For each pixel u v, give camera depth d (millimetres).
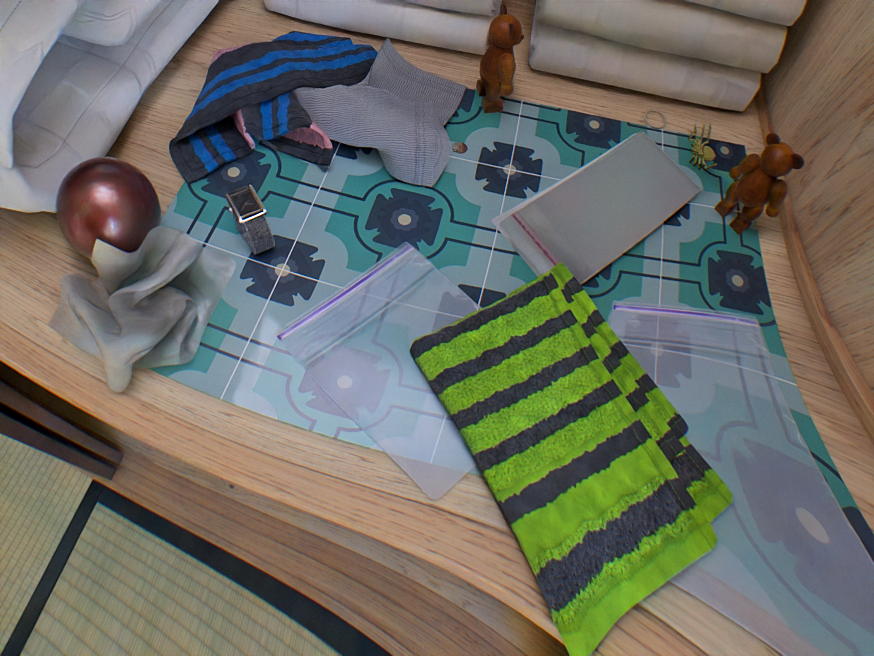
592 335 434
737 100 605
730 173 512
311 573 816
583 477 342
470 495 351
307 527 863
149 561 830
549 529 318
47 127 554
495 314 455
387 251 531
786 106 566
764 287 455
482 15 702
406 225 552
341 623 776
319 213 565
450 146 587
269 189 587
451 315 477
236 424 401
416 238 540
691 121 628
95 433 984
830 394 391
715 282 466
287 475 367
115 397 411
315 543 844
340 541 846
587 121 639
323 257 528
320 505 349
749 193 475
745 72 593
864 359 389
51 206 502
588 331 437
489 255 521
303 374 438
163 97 685
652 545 318
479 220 552
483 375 410
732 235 503
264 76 652
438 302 488
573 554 311
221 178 597
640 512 327
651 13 580
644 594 307
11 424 629
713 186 553
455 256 523
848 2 481
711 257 487
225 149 616
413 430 395
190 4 723
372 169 604
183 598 799
